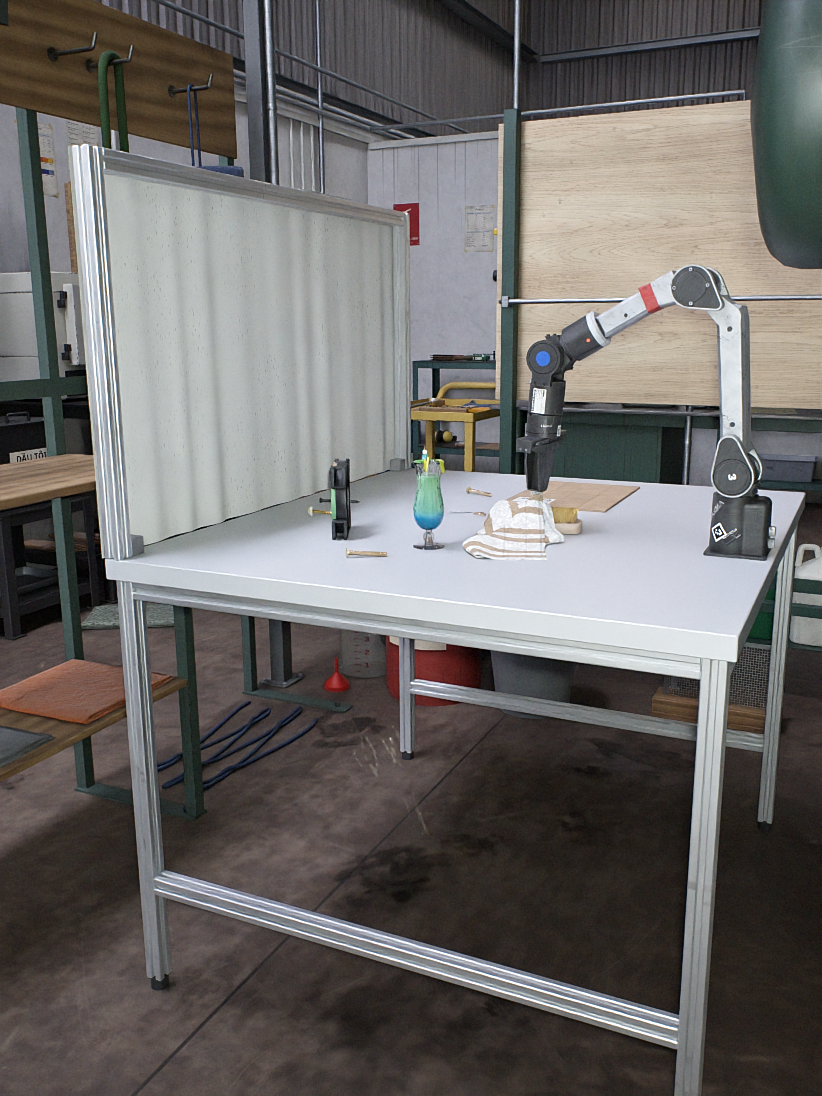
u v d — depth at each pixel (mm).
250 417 1832
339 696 2982
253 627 2977
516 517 1617
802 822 2220
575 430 3030
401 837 2167
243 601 1425
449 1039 1558
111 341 1440
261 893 1959
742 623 1168
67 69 2116
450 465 7030
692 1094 1280
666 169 2675
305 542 1611
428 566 1448
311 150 6159
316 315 2020
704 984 1241
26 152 2064
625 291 2789
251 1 2651
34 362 3885
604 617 1195
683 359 2759
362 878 2009
